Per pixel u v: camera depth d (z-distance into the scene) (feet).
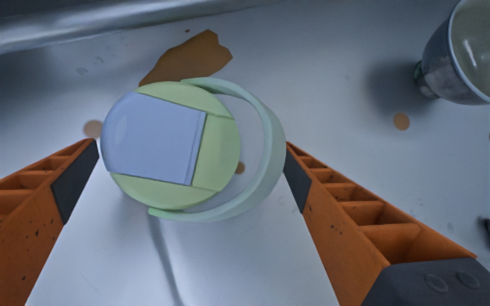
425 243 0.256
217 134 0.481
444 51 0.526
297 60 0.622
